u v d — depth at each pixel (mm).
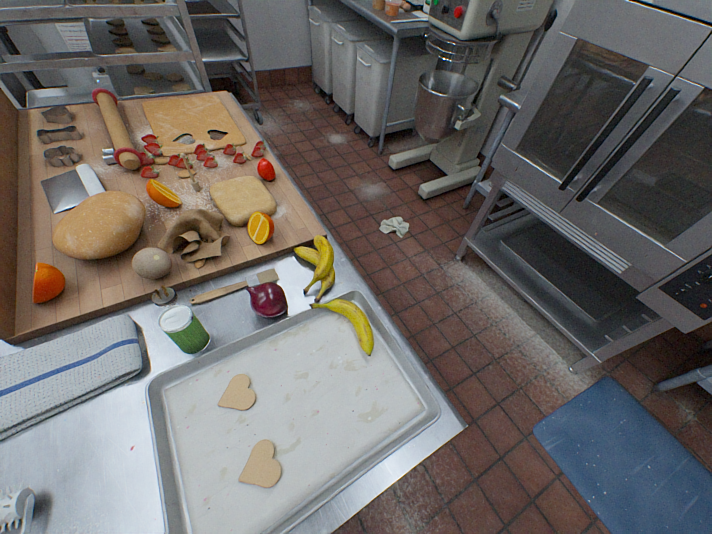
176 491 492
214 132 1078
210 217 768
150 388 561
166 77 1353
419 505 1243
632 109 1006
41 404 536
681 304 1079
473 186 2247
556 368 1652
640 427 1496
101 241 653
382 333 677
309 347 647
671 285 1082
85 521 469
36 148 929
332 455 534
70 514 472
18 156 901
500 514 1254
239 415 560
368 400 593
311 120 3046
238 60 2478
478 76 2081
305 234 822
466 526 1221
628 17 947
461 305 1843
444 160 2590
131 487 495
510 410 1496
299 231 827
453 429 581
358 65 2515
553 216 1361
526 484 1323
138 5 1054
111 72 1327
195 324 572
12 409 527
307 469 520
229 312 687
